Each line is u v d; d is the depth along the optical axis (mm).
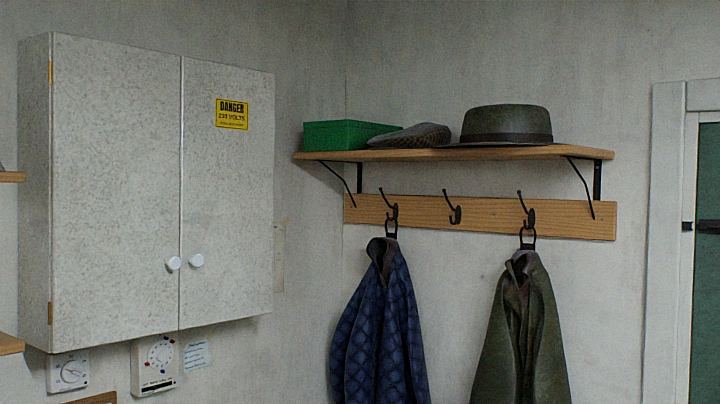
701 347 1402
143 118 1341
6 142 1294
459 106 1794
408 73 1906
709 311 1391
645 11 1468
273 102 1616
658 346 1442
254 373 1821
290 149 1897
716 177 1379
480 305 1760
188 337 1647
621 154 1508
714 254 1383
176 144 1405
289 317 1919
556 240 1615
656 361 1445
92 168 1261
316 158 1801
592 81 1550
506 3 1694
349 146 1721
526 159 1618
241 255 1555
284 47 1863
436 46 1840
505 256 1709
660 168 1433
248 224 1569
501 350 1594
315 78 1966
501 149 1423
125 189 1316
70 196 1229
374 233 2003
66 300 1231
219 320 1512
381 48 1971
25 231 1289
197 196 1452
